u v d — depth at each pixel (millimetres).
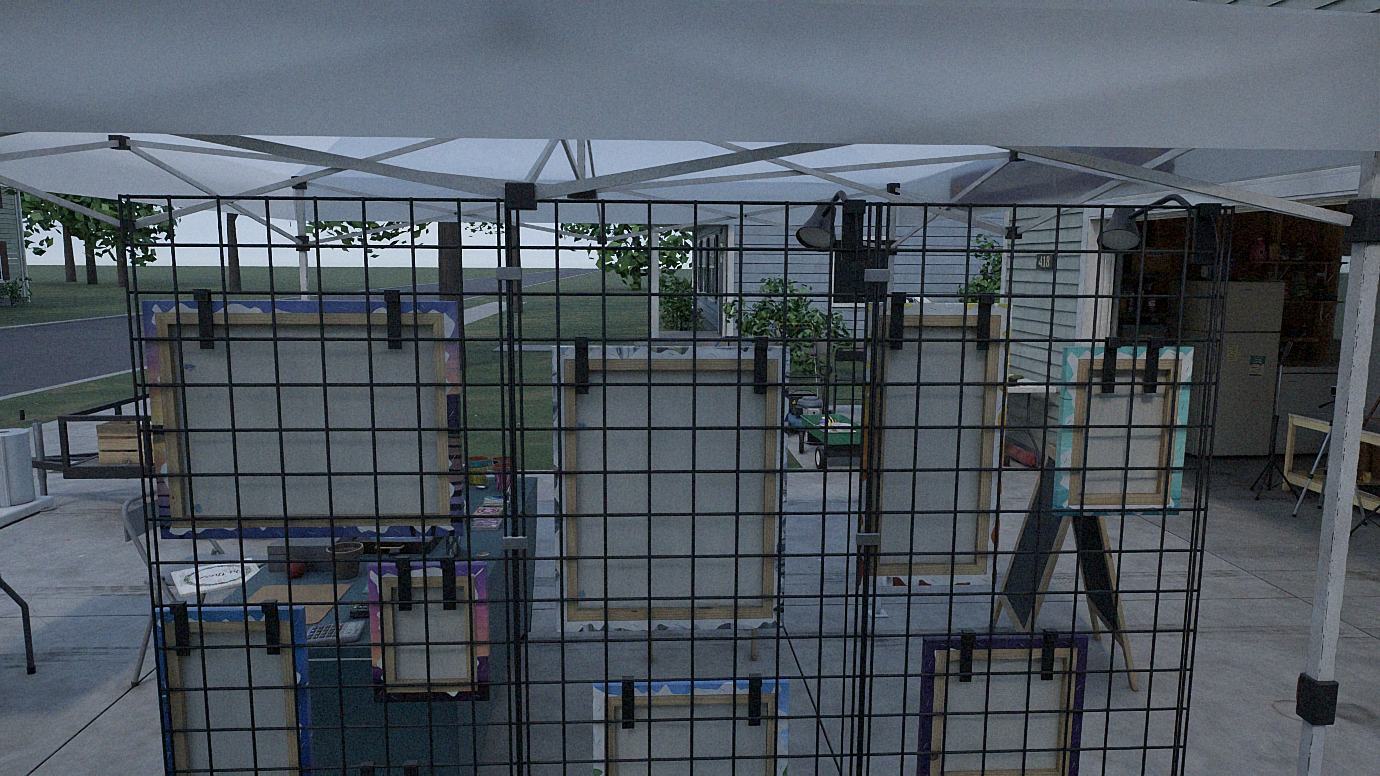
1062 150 1374
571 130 1280
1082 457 1559
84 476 5563
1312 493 6761
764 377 1485
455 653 1546
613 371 1491
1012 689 1612
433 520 1494
